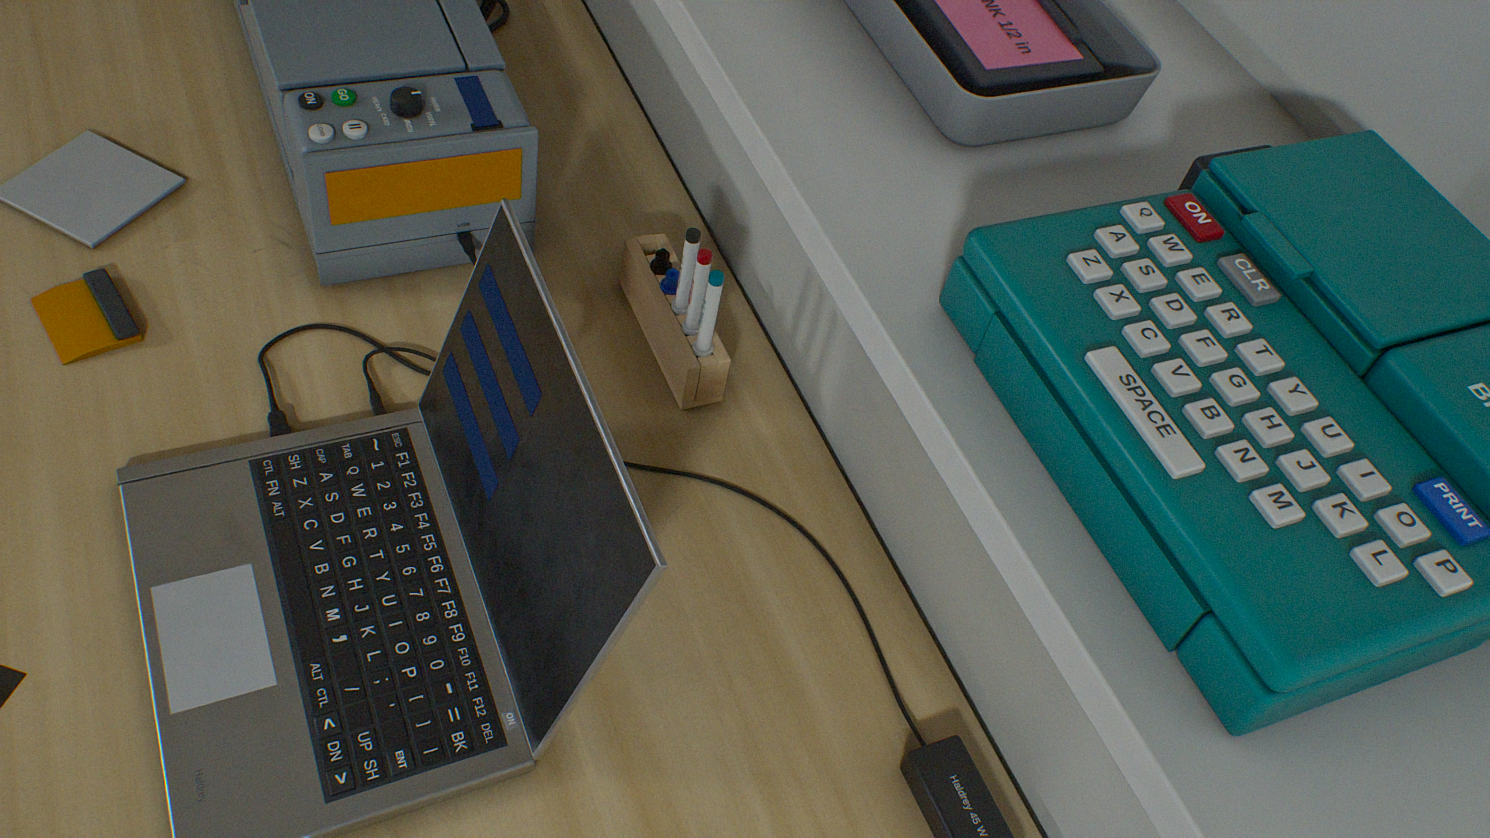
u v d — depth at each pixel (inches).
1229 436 15.35
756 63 21.29
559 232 47.51
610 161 50.56
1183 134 21.97
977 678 37.60
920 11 21.61
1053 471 16.37
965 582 37.05
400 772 32.84
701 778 34.75
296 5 44.22
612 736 35.11
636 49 53.18
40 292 41.73
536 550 33.40
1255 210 17.68
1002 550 16.05
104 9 51.25
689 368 41.35
